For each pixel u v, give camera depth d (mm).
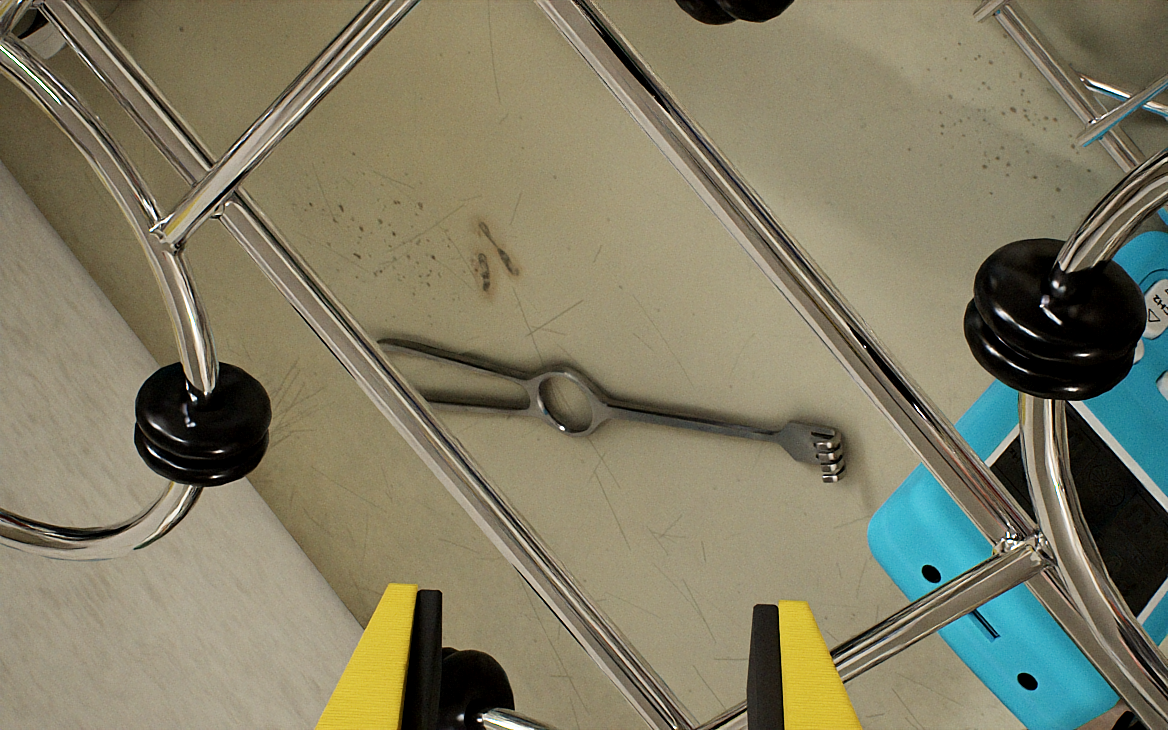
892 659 826
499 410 858
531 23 780
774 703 226
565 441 855
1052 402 317
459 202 830
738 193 334
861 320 336
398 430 386
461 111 811
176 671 913
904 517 617
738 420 812
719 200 334
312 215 867
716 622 859
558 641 903
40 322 929
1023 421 320
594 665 899
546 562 386
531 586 387
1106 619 328
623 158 787
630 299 812
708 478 830
